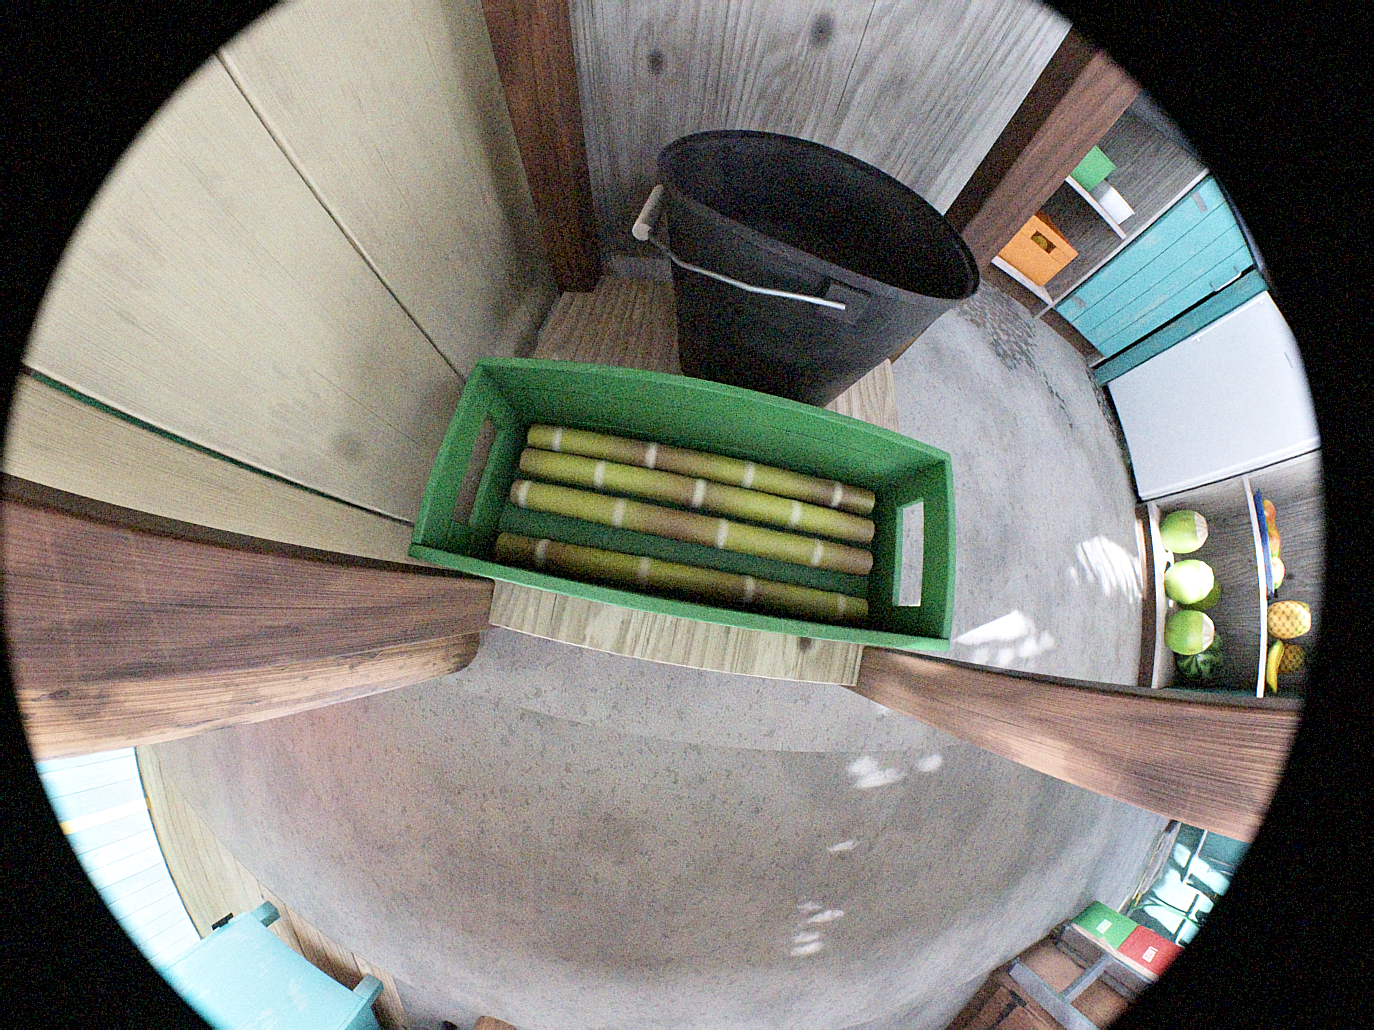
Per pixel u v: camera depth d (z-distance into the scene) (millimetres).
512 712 424
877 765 417
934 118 122
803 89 148
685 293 239
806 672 330
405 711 415
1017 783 396
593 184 317
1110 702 72
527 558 308
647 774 414
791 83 145
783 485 327
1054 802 376
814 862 384
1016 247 489
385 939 295
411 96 90
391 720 410
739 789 411
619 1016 288
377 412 238
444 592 245
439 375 309
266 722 381
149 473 56
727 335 240
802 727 428
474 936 328
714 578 307
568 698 429
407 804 382
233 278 69
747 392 242
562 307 408
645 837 394
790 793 410
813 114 175
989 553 483
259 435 129
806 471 343
